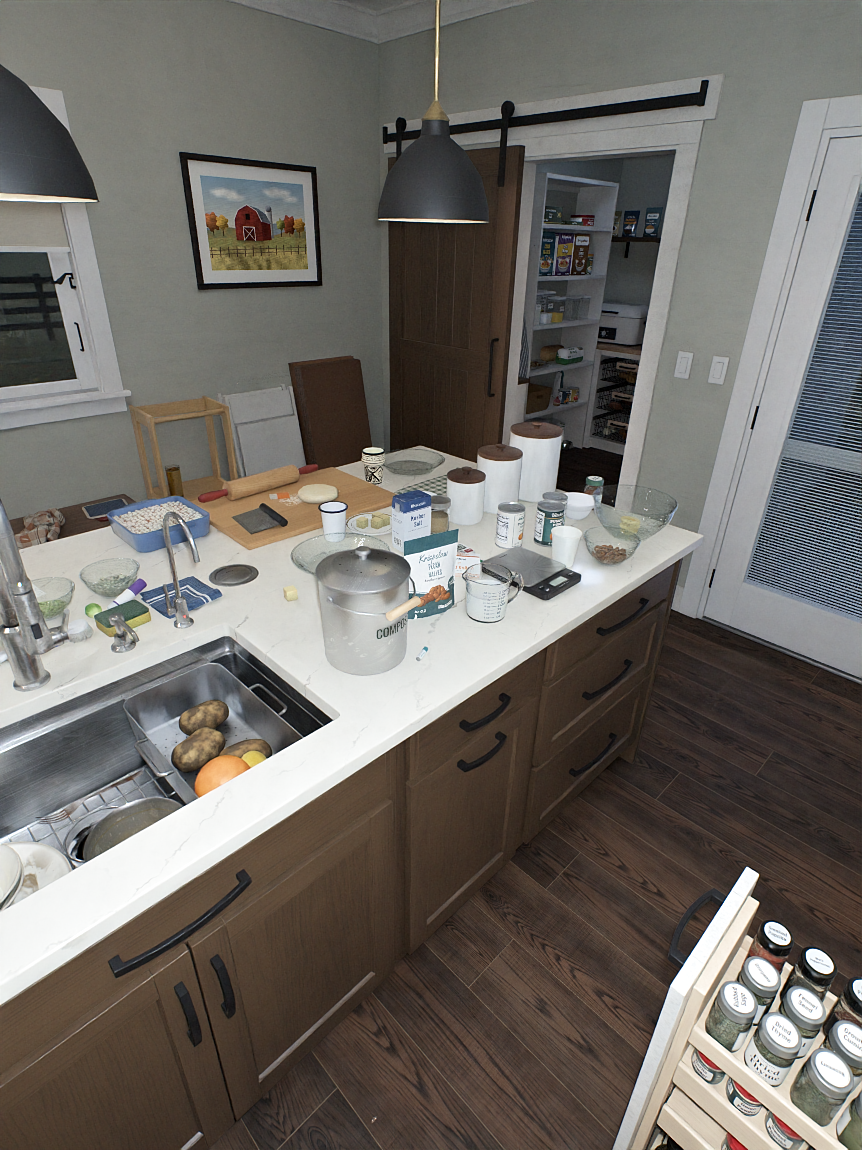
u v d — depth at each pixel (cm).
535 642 134.4
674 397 292.3
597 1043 148.3
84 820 123.1
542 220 437.5
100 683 122.6
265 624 138.1
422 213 139.4
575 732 177.0
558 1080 141.6
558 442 200.0
